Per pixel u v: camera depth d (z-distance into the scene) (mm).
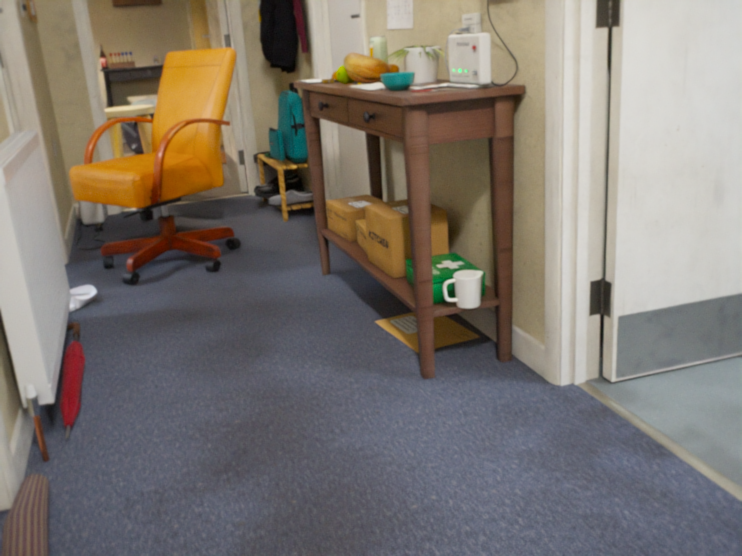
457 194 2495
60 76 4402
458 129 1972
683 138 1878
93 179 3195
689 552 1377
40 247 2117
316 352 2383
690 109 1861
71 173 3292
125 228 4282
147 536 1536
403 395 2057
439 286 2143
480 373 2155
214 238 3607
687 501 1522
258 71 4755
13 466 1690
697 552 1376
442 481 1650
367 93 2110
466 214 2452
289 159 4242
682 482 1585
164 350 2488
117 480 1747
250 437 1895
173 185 3181
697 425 1800
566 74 1793
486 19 2111
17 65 3328
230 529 1539
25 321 1790
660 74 1809
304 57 4169
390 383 2134
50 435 1979
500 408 1948
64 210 4049
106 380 2290
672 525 1454
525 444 1772
